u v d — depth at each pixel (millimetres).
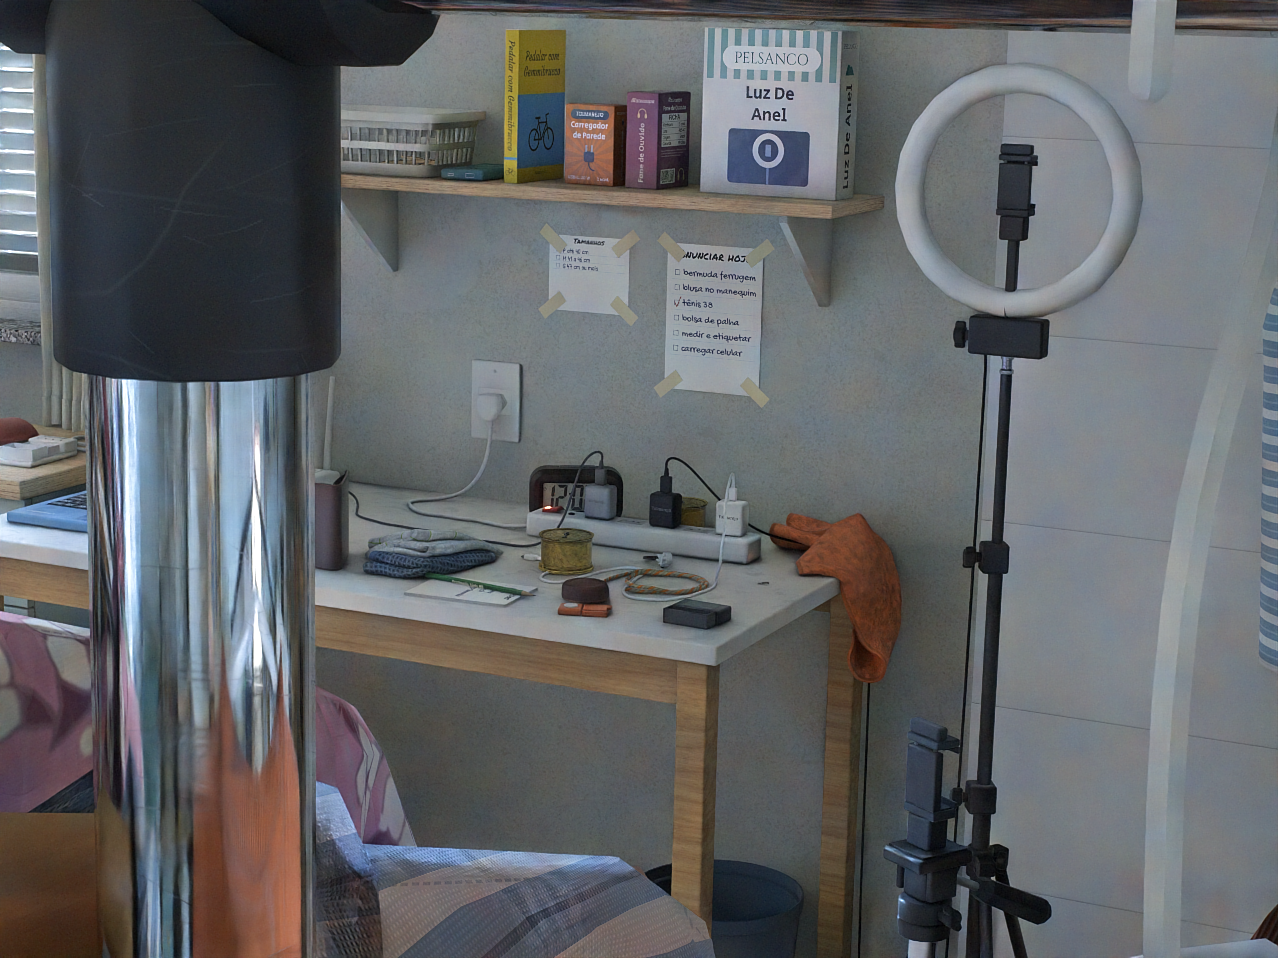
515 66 3288
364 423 3699
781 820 3500
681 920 481
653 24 3372
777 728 3477
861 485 3354
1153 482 3039
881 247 3280
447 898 401
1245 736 3042
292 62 246
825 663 3425
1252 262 224
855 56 3159
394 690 3761
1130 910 3148
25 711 400
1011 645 3159
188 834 260
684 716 2879
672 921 473
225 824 261
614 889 456
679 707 2880
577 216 3476
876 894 3453
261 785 262
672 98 3276
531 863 438
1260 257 223
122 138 243
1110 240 2692
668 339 3443
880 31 3228
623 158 3316
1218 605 3028
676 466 3476
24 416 3993
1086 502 3082
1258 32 205
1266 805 3044
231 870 262
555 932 429
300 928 270
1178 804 216
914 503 3324
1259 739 3034
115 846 264
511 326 3556
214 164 243
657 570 3160
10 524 3369
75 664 417
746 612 2980
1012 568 3140
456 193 3329
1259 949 252
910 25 219
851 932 3443
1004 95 3168
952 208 3226
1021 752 3177
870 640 3230
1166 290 2991
